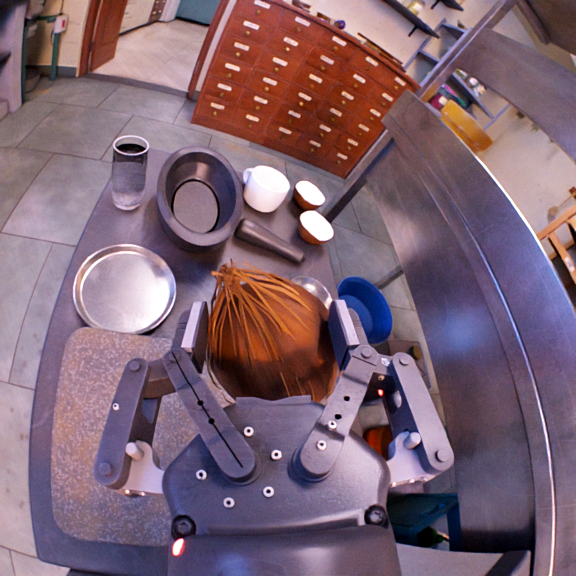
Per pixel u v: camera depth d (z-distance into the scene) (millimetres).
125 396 95
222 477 77
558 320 223
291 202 729
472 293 373
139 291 409
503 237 305
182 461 79
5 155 810
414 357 763
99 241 413
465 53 366
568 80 186
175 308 429
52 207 868
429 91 474
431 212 469
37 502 182
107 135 1201
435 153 428
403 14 1200
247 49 1210
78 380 254
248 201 622
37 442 227
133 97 1482
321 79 1415
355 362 119
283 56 1270
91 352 278
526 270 271
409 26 1307
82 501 187
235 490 74
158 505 227
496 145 2129
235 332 147
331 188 1965
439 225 449
